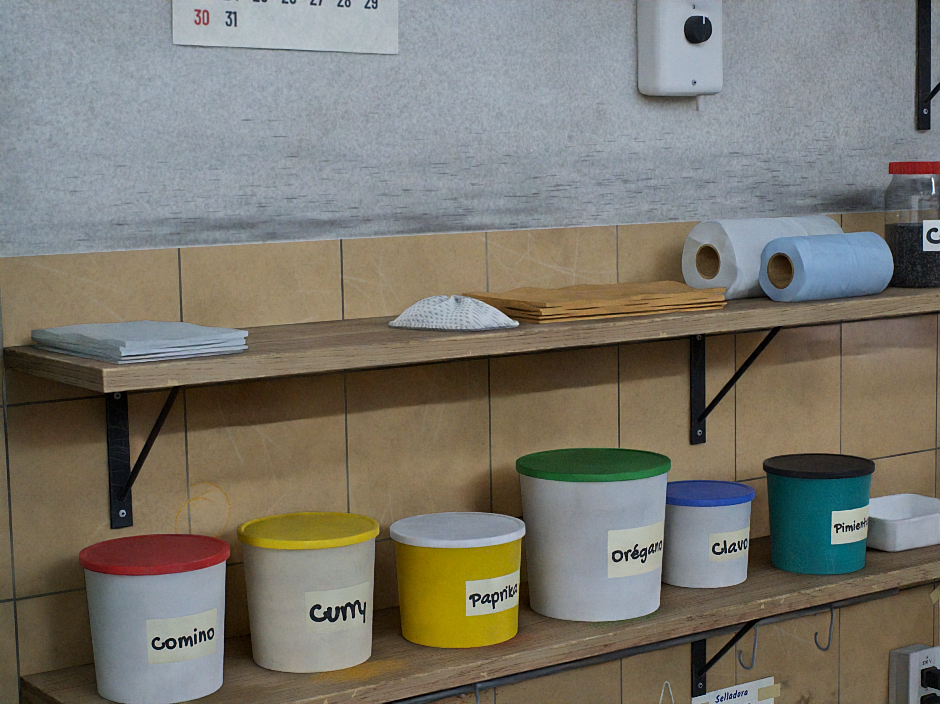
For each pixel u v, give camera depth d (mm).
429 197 2085
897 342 2561
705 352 2351
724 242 2165
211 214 1927
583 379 2238
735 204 2360
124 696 1740
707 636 2283
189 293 1920
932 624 2657
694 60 2233
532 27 2149
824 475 2183
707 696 2403
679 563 2160
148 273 1891
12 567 1832
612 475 1981
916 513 2462
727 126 2341
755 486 2424
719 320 2020
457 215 2108
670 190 2294
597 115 2216
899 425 2578
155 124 1882
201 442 1943
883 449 2563
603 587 2006
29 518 1838
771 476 2235
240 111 1937
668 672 2361
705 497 2153
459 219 2112
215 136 1922
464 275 2122
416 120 2066
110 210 1861
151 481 1913
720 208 2346
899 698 2596
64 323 1842
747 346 2394
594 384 2249
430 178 2084
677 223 2305
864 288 2193
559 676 2256
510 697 2214
